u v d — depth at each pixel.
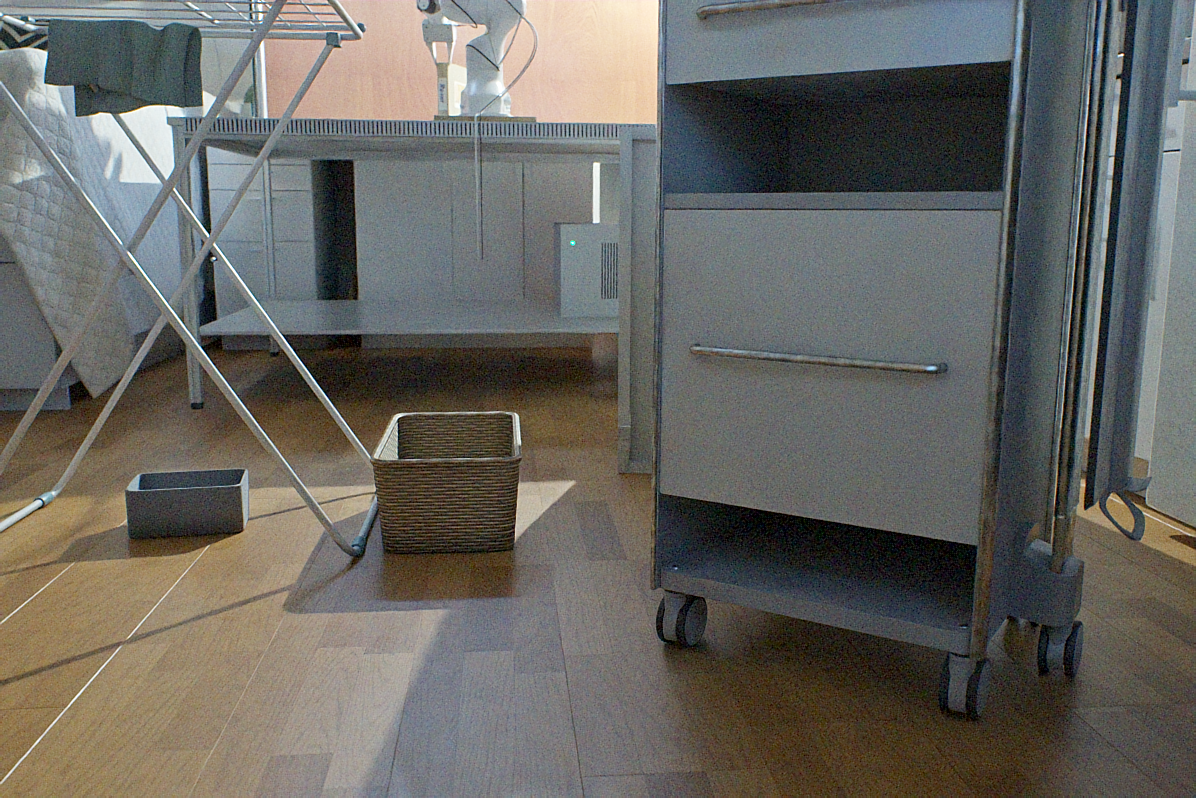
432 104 4.238
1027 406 1.290
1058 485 1.260
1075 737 1.197
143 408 3.161
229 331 3.153
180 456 2.545
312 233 4.376
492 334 4.616
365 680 1.333
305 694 1.293
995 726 1.222
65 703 1.266
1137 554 1.848
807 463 1.269
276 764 1.129
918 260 1.162
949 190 1.507
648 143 2.292
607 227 3.591
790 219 1.235
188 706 1.260
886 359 1.198
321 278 4.554
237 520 1.934
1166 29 1.139
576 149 4.013
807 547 1.504
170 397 3.351
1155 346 2.064
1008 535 1.271
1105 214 2.229
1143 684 1.334
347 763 1.132
